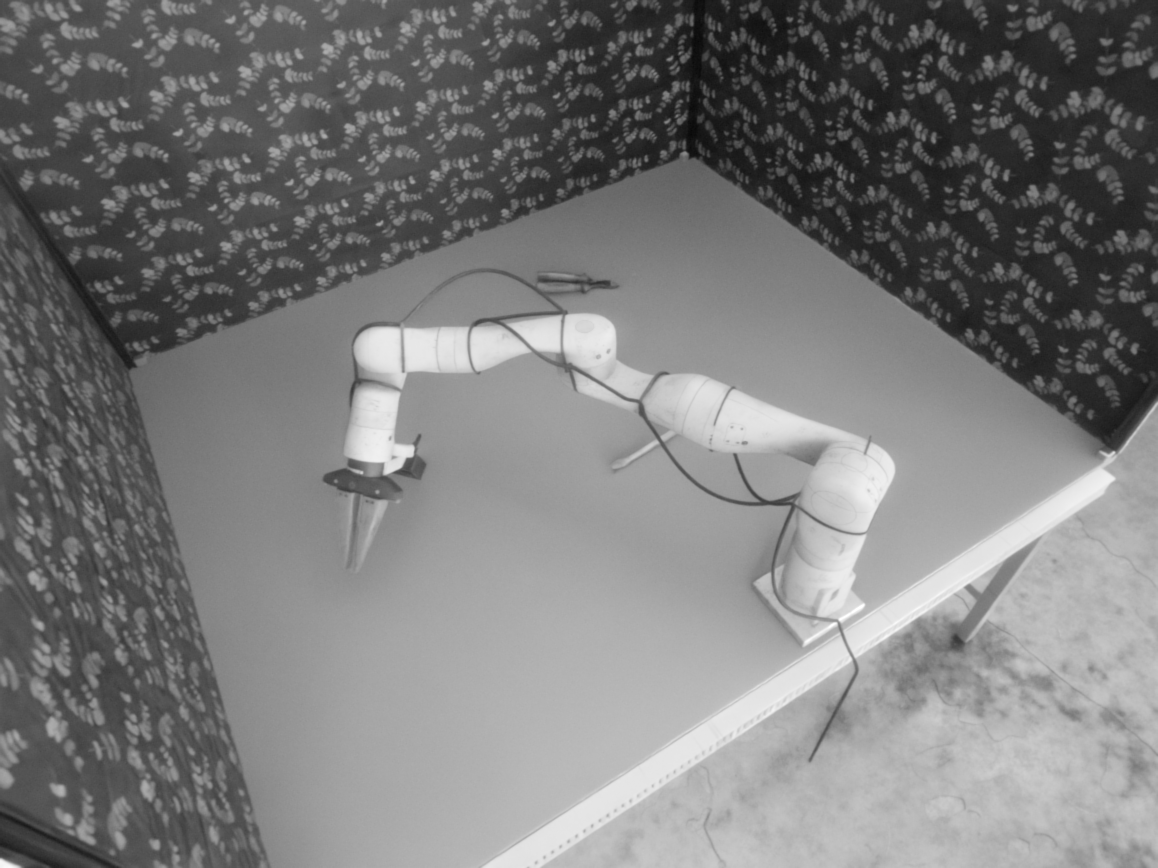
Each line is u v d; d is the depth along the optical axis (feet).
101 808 2.109
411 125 5.514
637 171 6.861
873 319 5.449
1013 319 4.798
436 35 5.199
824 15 5.095
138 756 2.518
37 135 4.410
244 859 3.069
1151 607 6.495
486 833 3.392
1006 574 5.571
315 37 4.825
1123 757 5.723
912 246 5.254
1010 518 4.303
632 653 3.905
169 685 3.162
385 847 3.378
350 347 5.570
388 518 4.547
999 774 5.701
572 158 6.412
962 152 4.626
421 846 3.372
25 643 2.123
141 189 4.873
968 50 4.329
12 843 1.597
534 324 3.782
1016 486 4.443
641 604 4.083
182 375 5.475
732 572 4.179
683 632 3.965
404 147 5.593
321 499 4.669
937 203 4.933
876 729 5.958
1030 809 5.529
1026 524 4.283
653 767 3.544
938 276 5.167
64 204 4.705
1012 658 6.272
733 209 6.442
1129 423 4.360
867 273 5.728
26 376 3.210
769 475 4.596
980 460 4.580
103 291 5.156
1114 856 5.311
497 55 5.508
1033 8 3.934
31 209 4.575
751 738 5.972
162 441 5.063
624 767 3.542
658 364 5.273
